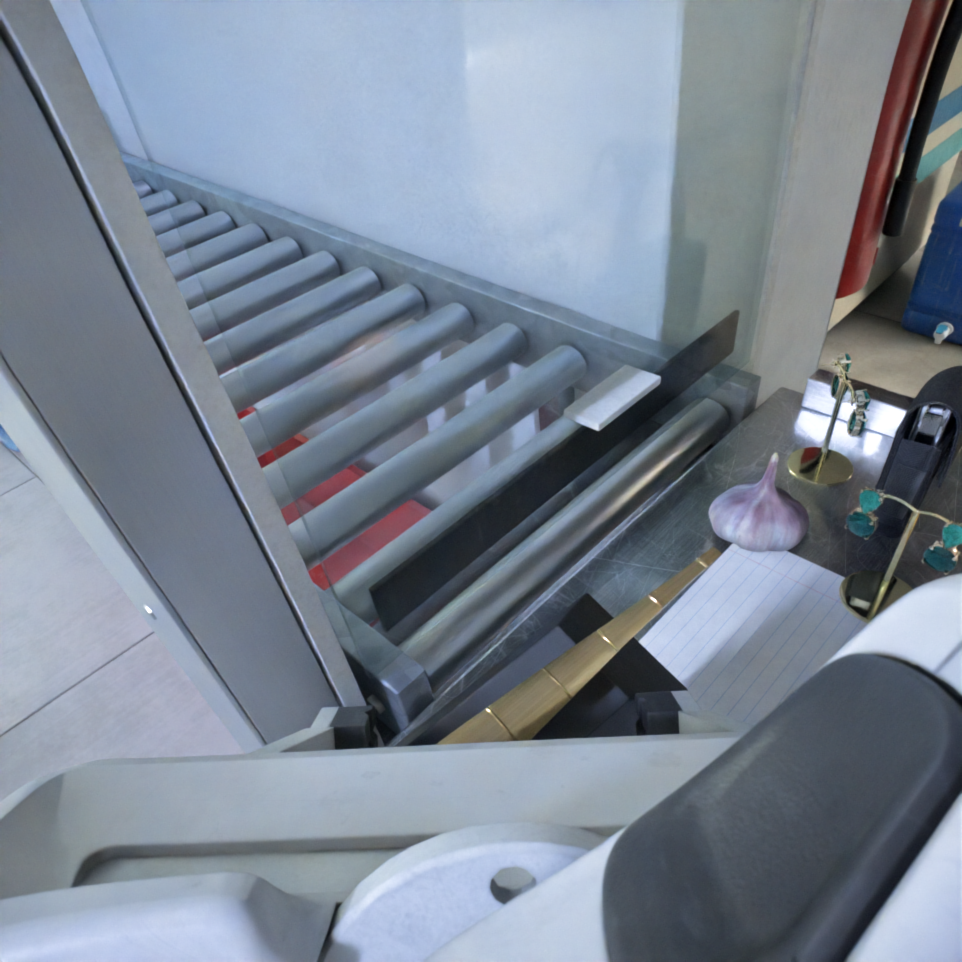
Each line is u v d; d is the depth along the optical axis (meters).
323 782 0.153
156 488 0.264
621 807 0.138
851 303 1.688
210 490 0.281
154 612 0.332
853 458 0.559
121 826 0.139
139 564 0.273
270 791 0.150
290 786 0.152
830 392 0.533
